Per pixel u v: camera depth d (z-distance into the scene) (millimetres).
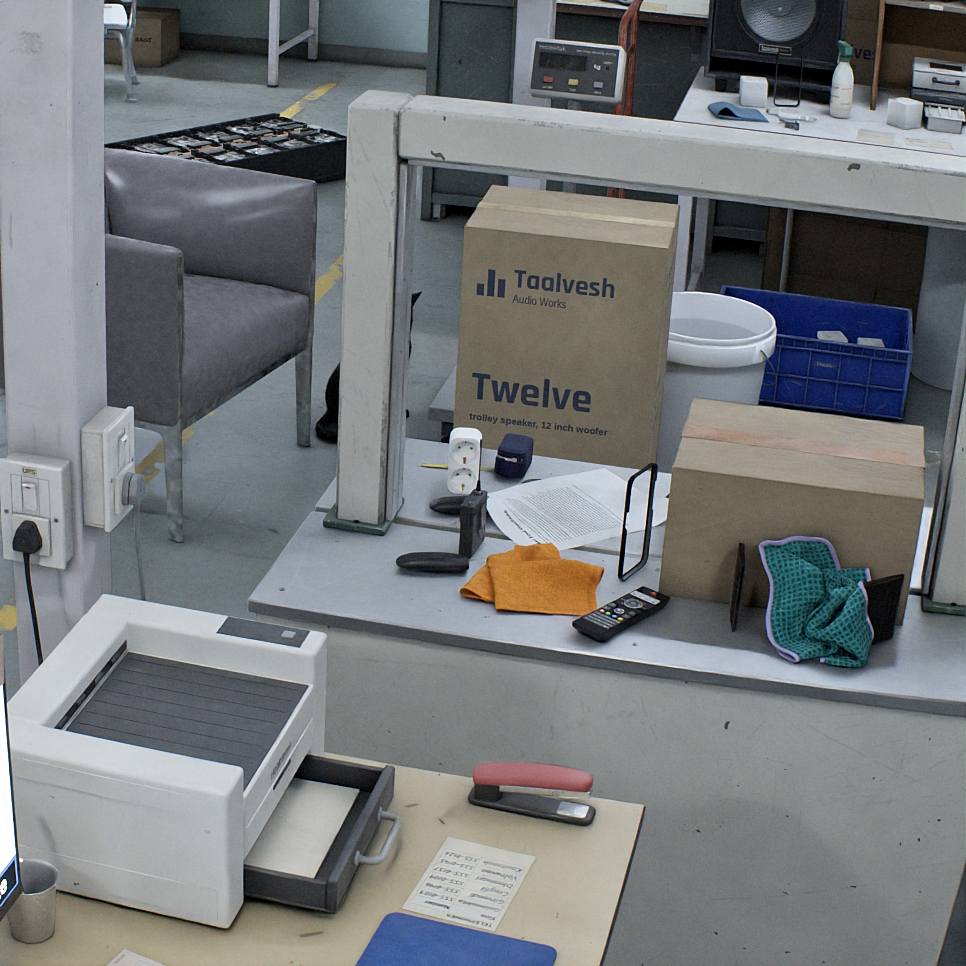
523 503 2877
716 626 2523
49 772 1862
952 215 2381
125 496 2333
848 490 2480
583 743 2514
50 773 1862
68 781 1859
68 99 2140
